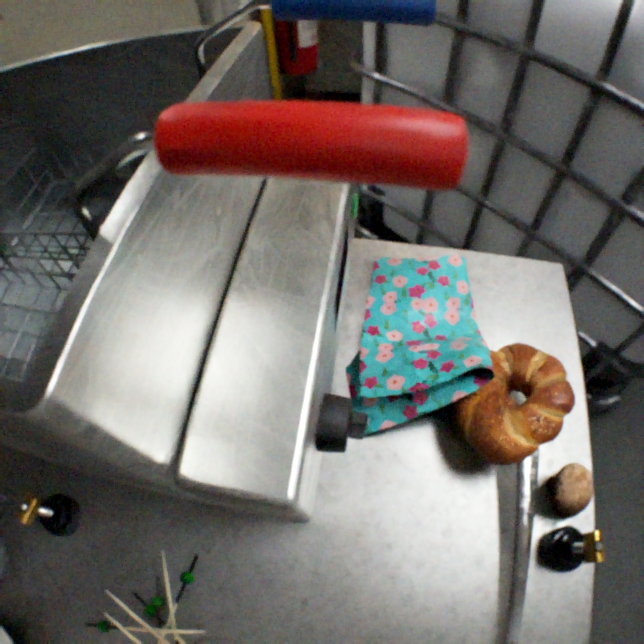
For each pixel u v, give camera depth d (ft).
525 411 0.945
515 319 1.330
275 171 0.345
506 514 1.015
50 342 0.394
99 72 0.940
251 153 0.330
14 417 0.370
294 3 0.562
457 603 0.904
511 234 3.413
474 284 1.408
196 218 0.682
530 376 1.024
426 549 0.985
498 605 0.890
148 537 1.015
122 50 0.881
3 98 0.983
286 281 0.869
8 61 3.658
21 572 0.935
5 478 1.087
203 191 0.693
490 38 2.215
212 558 0.988
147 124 1.100
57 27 3.342
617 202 2.331
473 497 1.047
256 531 1.026
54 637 0.841
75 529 1.005
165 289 0.606
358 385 1.211
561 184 2.703
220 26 0.628
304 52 4.530
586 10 1.755
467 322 1.293
